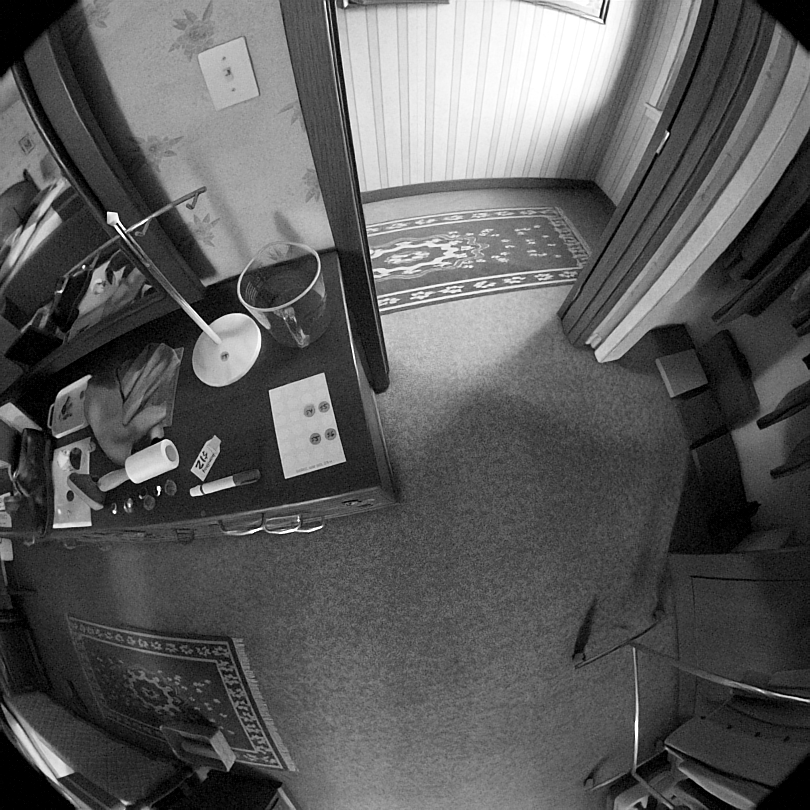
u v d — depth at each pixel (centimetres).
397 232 169.8
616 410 136.1
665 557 112.6
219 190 42.8
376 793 74.6
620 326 120.8
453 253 164.2
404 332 148.5
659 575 110.0
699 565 90.3
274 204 50.2
